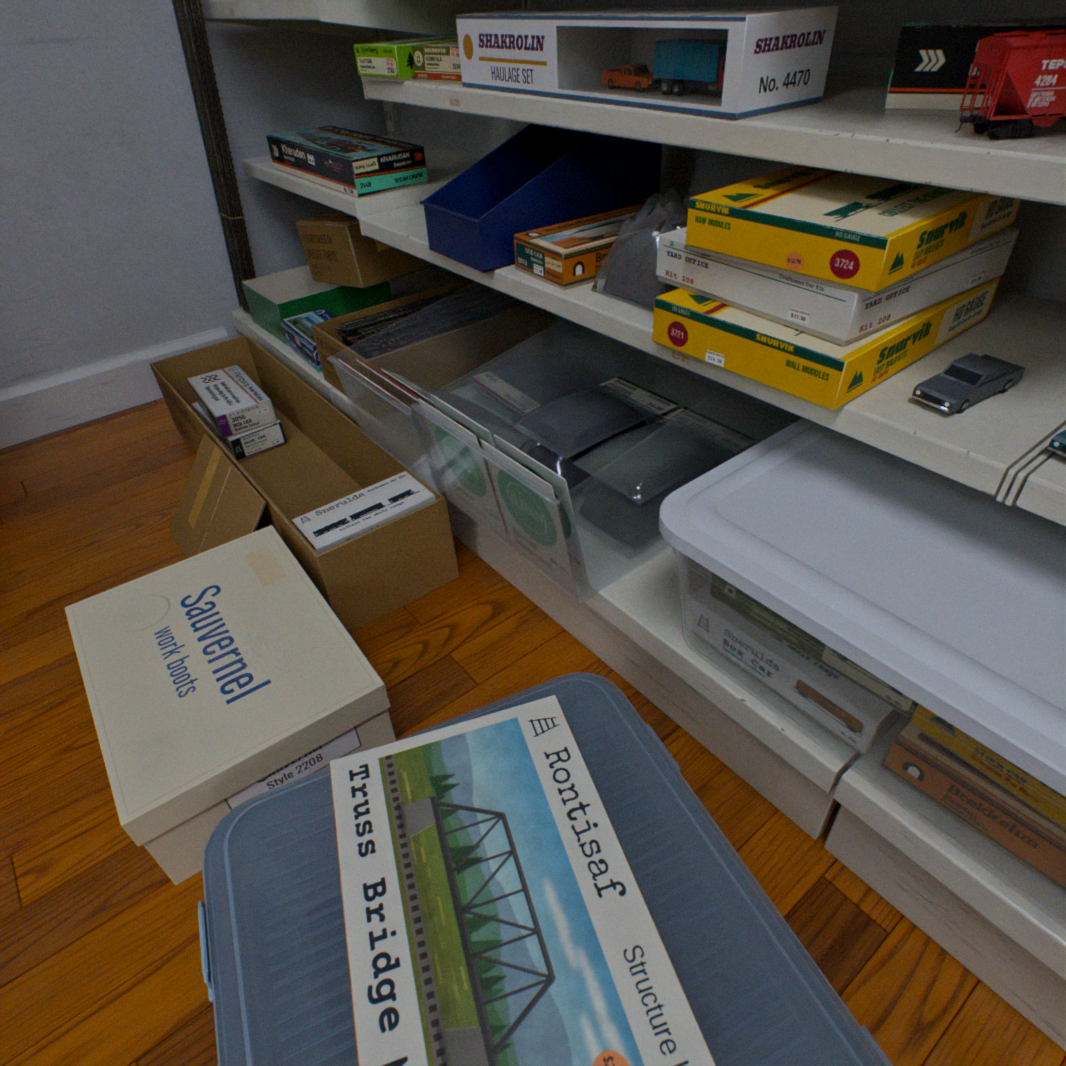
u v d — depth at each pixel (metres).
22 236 1.068
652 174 0.793
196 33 1.005
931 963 0.512
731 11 0.502
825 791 0.517
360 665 0.624
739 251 0.485
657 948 0.361
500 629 0.794
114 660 0.642
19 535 0.977
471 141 1.151
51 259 1.104
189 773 0.545
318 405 1.023
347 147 0.955
